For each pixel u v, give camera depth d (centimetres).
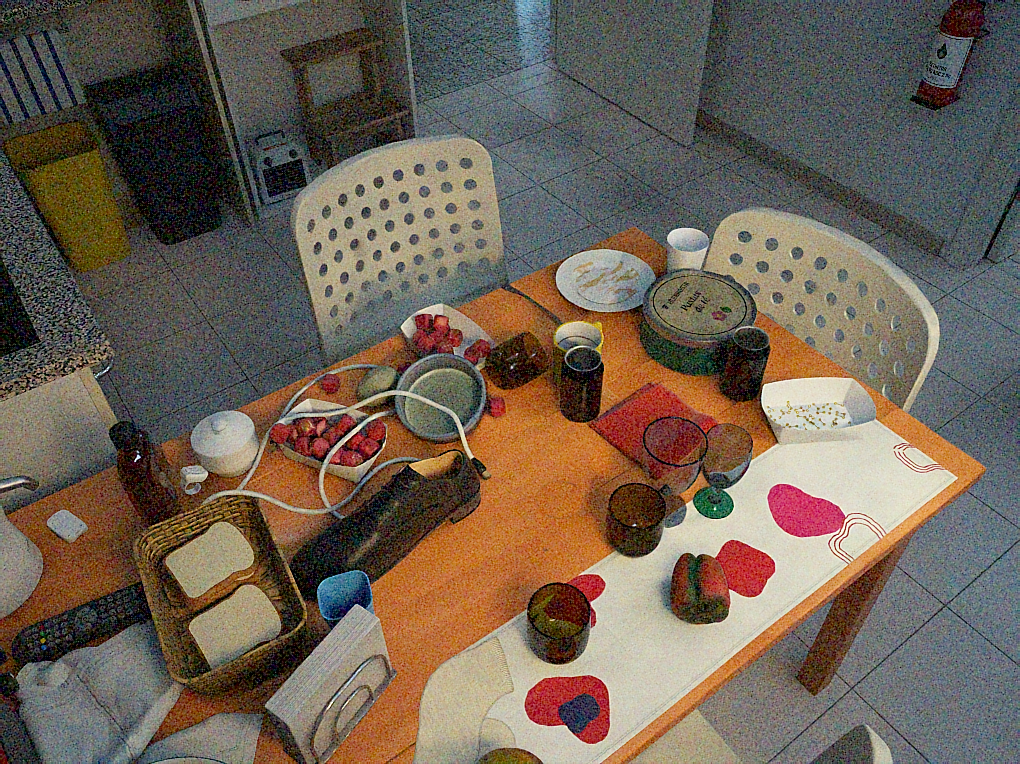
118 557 116.9
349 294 275.3
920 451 128.1
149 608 109.0
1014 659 181.6
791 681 178.9
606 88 366.1
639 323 150.5
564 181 322.5
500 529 119.2
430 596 111.7
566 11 367.8
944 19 238.3
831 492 122.8
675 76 326.5
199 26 250.3
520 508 121.8
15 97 233.8
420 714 100.2
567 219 304.1
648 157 334.3
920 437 130.2
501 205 311.4
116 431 104.6
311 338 260.0
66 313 130.2
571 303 154.8
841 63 284.2
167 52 286.4
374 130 315.6
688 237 154.4
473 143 177.3
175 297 275.6
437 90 379.1
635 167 329.0
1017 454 222.4
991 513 209.1
